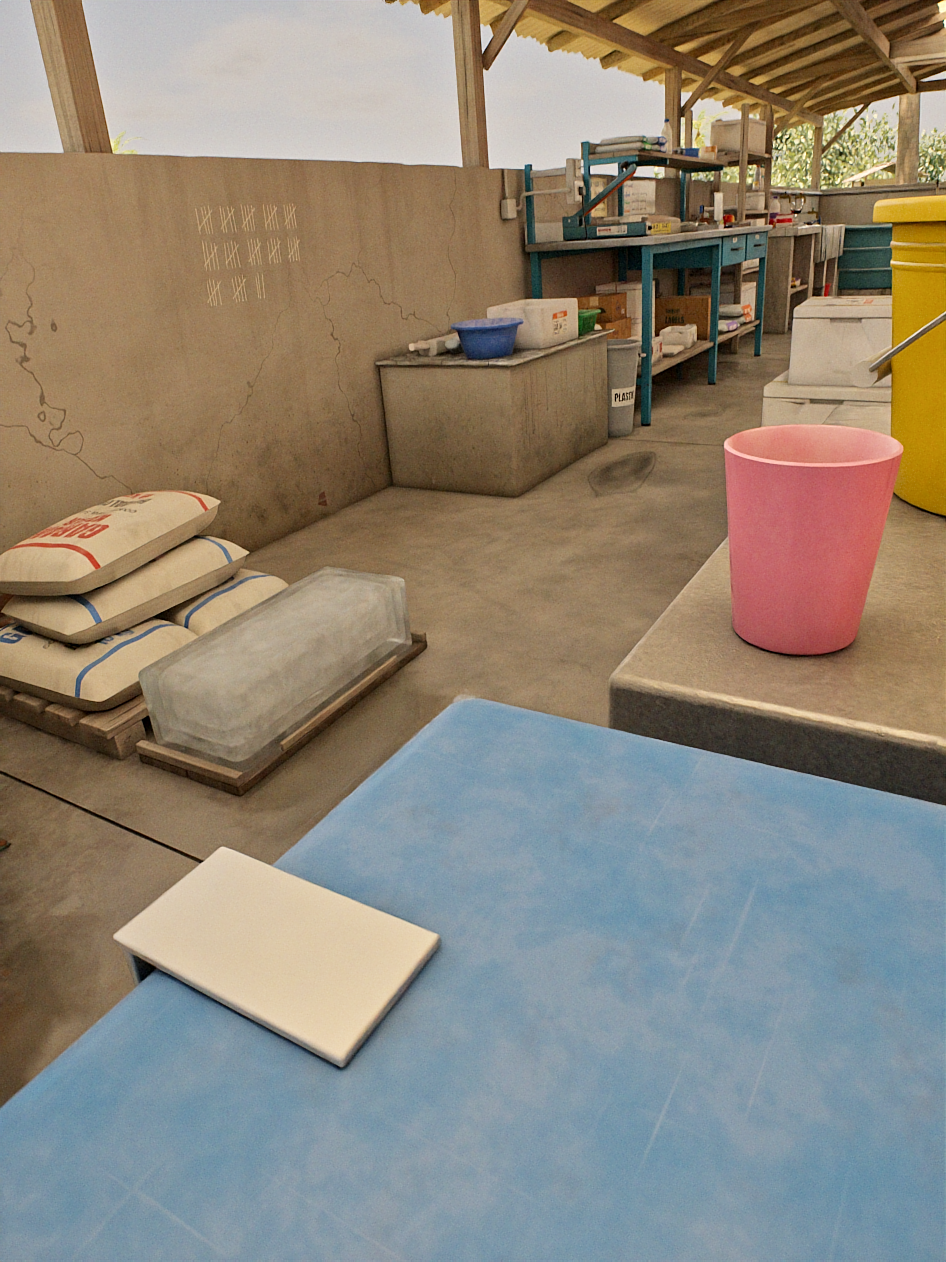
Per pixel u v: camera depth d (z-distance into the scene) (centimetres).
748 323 555.7
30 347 200.9
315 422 294.8
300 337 281.2
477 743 28.5
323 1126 16.3
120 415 226.3
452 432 314.2
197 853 140.2
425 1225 14.5
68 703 172.1
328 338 293.2
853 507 35.1
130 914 127.9
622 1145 15.5
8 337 195.7
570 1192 14.8
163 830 146.5
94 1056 18.1
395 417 324.7
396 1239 14.3
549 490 318.2
